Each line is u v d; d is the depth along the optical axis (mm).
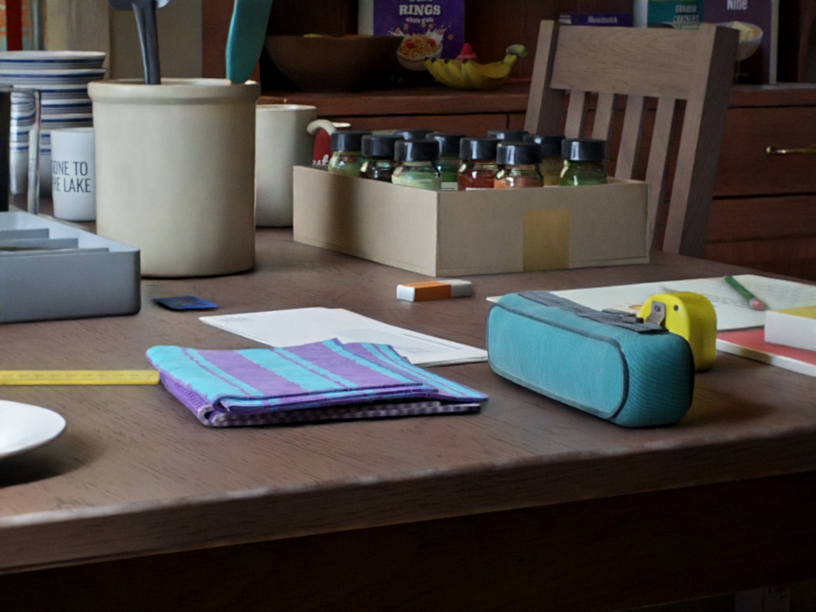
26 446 1018
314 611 1105
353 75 3427
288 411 1156
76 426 1149
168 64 3625
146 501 981
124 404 1212
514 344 1250
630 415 1140
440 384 1225
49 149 2407
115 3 1858
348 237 1919
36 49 3810
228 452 1086
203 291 1678
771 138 3712
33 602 1029
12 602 1024
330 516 1026
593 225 1838
